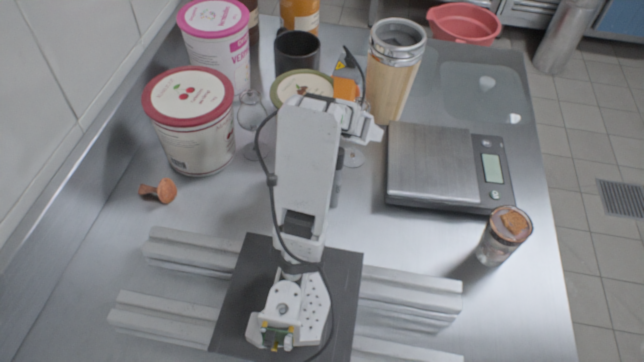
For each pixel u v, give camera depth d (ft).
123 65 2.291
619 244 5.689
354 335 1.701
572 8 6.984
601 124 7.108
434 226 2.191
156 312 1.745
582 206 6.048
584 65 8.090
